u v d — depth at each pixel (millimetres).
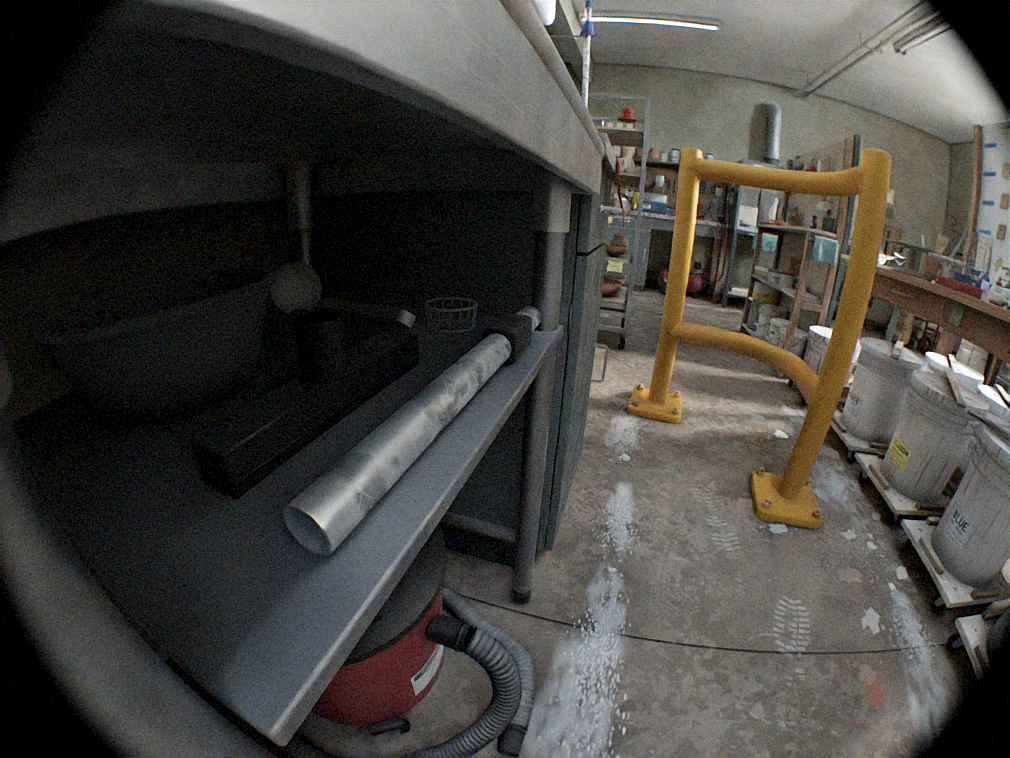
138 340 221
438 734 505
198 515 183
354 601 153
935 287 783
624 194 4035
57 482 169
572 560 909
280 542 178
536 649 682
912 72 1748
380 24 62
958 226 2754
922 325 3035
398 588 418
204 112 203
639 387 1756
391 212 637
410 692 466
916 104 2228
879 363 1158
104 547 140
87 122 132
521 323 437
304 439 258
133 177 323
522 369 413
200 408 294
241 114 232
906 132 2826
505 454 754
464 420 311
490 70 117
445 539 912
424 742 488
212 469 198
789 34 2122
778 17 1932
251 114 239
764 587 791
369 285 704
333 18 50
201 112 201
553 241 492
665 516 1054
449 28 86
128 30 69
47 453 191
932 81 1681
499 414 323
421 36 76
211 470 199
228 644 119
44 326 206
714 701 547
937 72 1511
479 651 434
